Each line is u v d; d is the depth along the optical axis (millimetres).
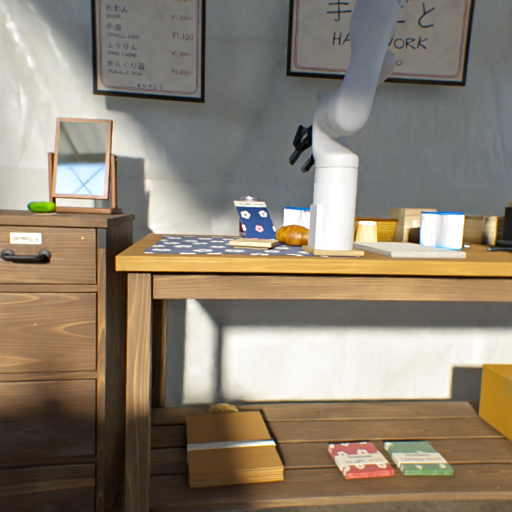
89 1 1401
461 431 1306
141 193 1485
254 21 1466
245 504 966
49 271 946
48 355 967
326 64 1440
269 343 1610
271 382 1628
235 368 1602
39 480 997
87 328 970
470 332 1696
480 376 1725
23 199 1443
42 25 1364
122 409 1254
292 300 1605
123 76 1362
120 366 1194
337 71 1447
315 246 924
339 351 1635
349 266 855
